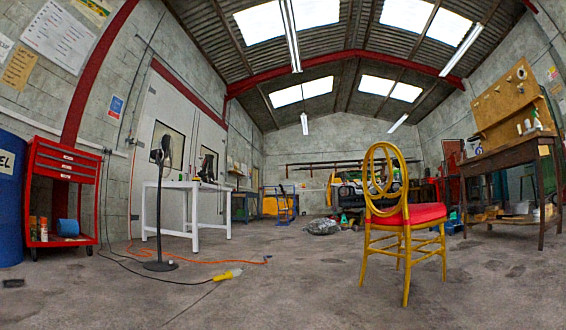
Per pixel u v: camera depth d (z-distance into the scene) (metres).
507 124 1.045
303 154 9.230
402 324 0.512
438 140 6.325
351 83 7.091
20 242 0.418
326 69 6.103
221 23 3.516
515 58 1.770
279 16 3.722
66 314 0.301
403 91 6.424
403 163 0.842
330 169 8.834
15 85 0.508
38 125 0.840
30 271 0.366
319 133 9.311
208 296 0.924
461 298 0.499
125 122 2.068
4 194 0.335
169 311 0.677
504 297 0.296
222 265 1.547
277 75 5.263
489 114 1.318
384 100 7.288
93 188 1.538
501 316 0.215
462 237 1.416
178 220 3.085
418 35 3.721
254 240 2.797
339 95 8.059
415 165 8.041
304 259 1.760
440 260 1.065
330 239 2.675
